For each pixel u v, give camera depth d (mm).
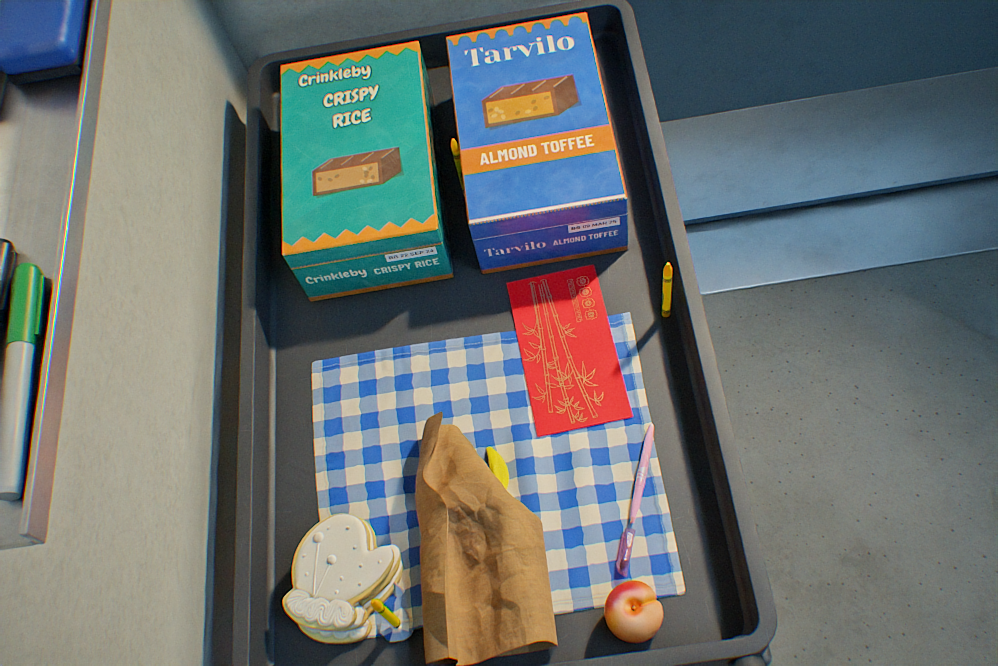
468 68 1007
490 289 985
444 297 987
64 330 526
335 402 945
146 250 849
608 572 837
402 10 1186
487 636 814
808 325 1784
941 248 1822
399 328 976
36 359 522
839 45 1516
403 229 921
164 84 953
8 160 592
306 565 836
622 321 949
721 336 1794
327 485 905
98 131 791
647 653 760
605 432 897
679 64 1513
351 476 906
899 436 1666
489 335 959
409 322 978
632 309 955
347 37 1214
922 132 1729
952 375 1707
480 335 961
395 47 1034
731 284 1838
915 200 1878
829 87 1599
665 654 758
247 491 863
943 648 1501
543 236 947
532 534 834
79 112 587
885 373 1723
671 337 936
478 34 1028
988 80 1626
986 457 1632
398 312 985
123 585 716
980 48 1557
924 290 1790
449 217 1033
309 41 1213
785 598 1563
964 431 1657
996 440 1643
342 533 843
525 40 1017
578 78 984
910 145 1758
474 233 929
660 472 873
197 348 933
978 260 1806
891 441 1664
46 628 609
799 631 1537
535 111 970
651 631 781
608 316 954
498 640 803
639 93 1025
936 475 1627
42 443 487
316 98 1013
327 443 925
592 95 971
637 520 855
